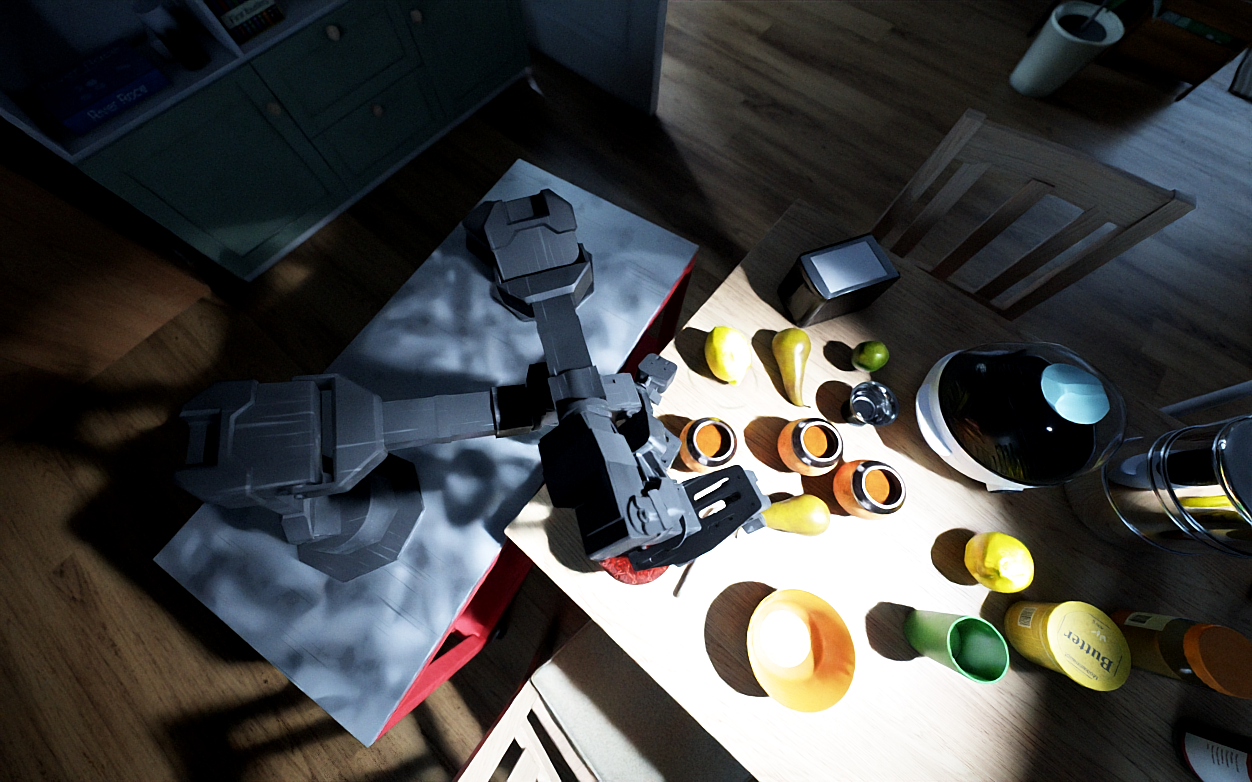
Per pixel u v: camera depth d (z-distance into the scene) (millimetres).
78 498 1388
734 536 632
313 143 1484
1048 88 1945
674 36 2166
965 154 819
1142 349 1550
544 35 2016
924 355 732
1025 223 1748
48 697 1199
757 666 545
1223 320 1589
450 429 380
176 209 1310
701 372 723
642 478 396
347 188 1675
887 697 562
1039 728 549
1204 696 560
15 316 1129
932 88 2025
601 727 798
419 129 1763
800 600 577
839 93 2017
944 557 621
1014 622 574
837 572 614
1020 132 760
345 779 1131
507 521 688
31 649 1240
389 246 1726
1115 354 1544
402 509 687
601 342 798
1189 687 564
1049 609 542
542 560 622
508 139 1926
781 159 1876
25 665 1226
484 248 840
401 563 667
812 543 628
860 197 1800
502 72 1892
